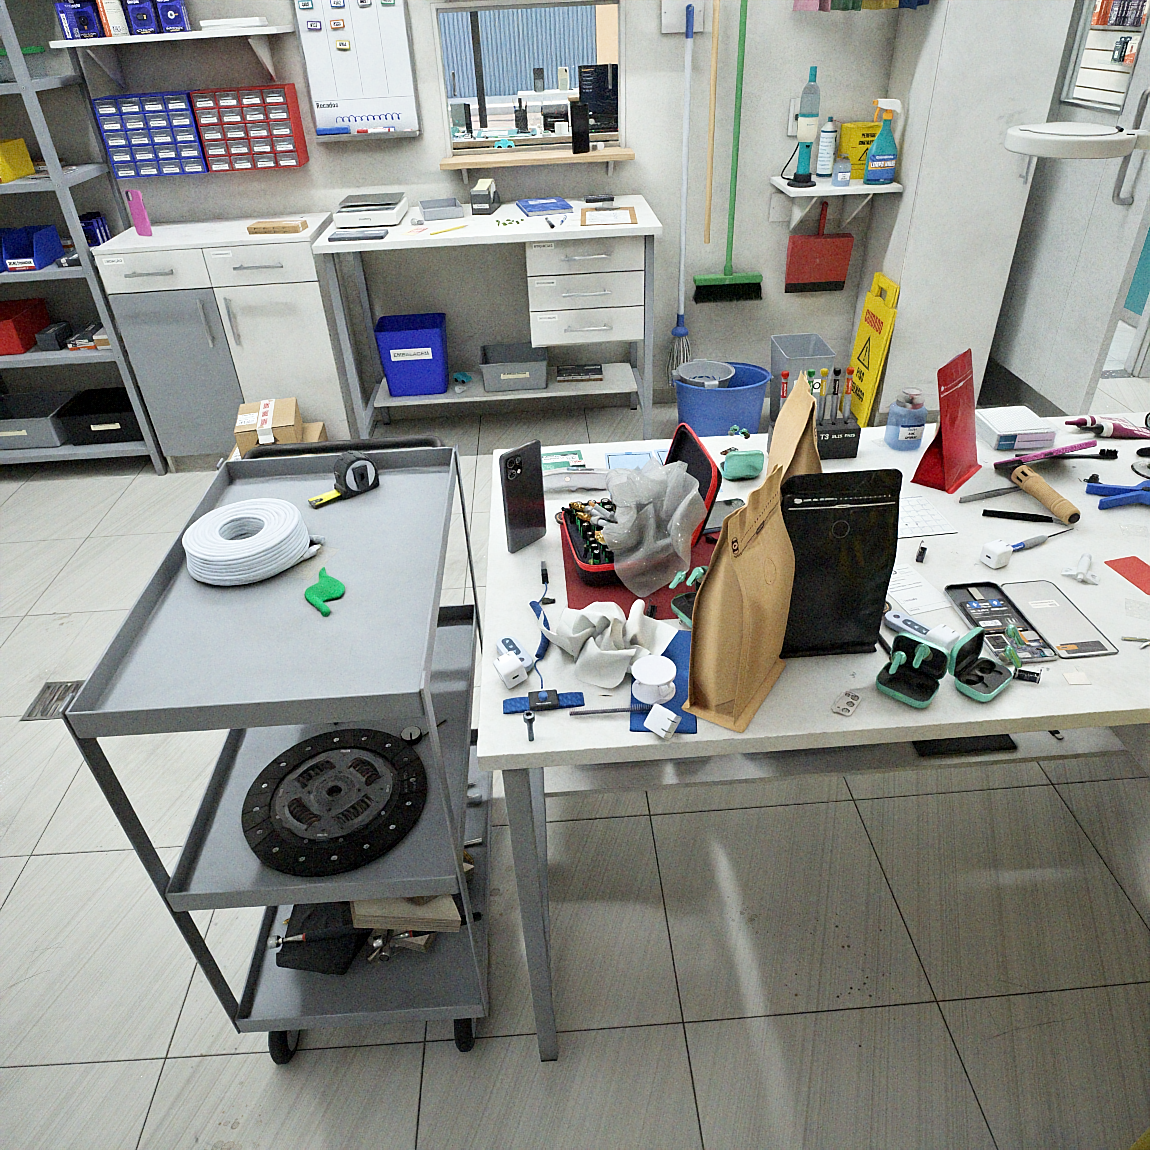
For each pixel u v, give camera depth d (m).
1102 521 1.230
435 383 3.244
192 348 2.966
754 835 1.749
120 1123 1.329
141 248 2.761
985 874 1.646
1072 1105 1.295
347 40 2.775
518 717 0.942
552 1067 1.380
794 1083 1.343
